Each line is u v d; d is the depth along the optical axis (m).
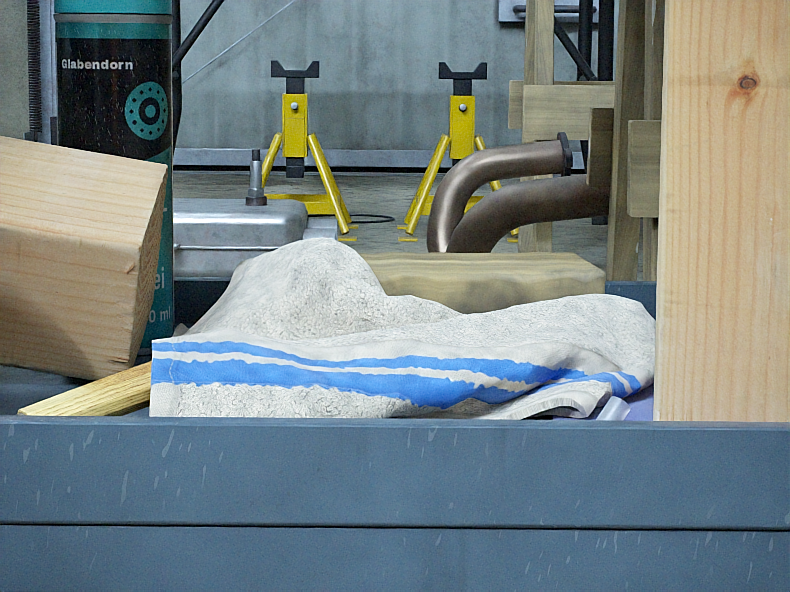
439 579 0.674
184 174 4.086
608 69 2.693
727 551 0.673
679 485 0.666
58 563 0.672
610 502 0.667
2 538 0.670
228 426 0.662
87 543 0.671
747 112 0.704
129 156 0.939
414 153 4.080
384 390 0.756
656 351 0.742
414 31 4.075
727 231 0.716
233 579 0.673
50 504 0.666
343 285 0.874
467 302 0.918
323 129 4.109
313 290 0.882
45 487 0.665
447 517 0.668
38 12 3.995
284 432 0.662
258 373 0.752
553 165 2.107
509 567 0.673
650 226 1.279
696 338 0.730
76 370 0.871
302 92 2.836
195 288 1.054
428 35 4.077
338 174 4.103
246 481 0.665
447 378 0.772
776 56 0.695
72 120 0.940
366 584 0.674
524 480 0.666
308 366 0.765
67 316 0.854
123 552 0.671
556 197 1.603
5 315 0.855
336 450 0.663
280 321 0.886
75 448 0.663
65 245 0.832
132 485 0.665
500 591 0.674
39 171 0.871
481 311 0.920
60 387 0.872
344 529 0.670
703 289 0.726
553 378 0.815
